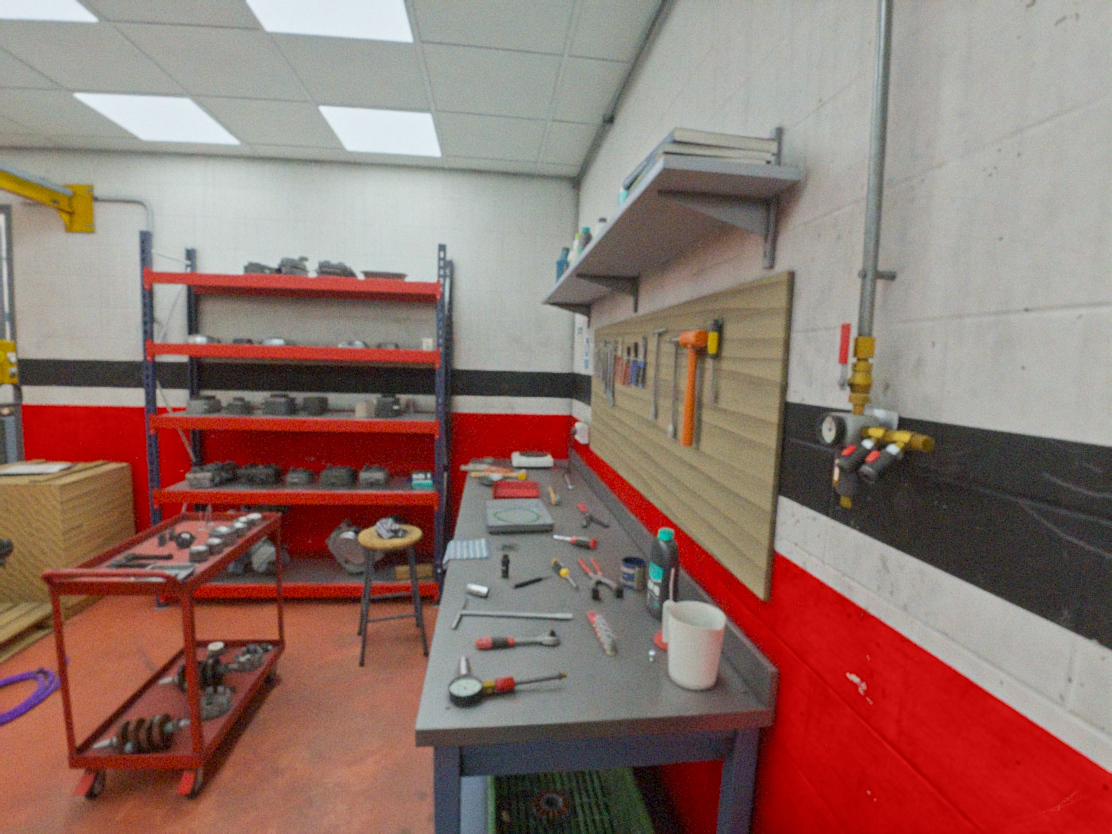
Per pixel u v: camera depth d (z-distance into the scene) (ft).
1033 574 1.756
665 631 3.928
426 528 12.124
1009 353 1.865
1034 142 1.766
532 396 12.104
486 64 7.268
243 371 11.277
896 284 2.424
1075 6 1.610
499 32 6.525
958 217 2.085
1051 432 1.710
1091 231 1.587
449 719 3.169
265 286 9.632
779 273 3.354
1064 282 1.672
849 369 2.749
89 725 6.696
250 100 8.376
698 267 4.833
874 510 2.543
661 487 5.606
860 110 2.667
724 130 4.305
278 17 6.227
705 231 4.391
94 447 11.053
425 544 12.160
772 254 3.499
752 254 3.818
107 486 10.300
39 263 10.539
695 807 4.590
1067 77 1.647
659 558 4.516
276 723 6.994
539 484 9.499
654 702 3.398
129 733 5.611
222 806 5.603
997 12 1.890
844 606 2.740
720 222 4.100
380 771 6.251
